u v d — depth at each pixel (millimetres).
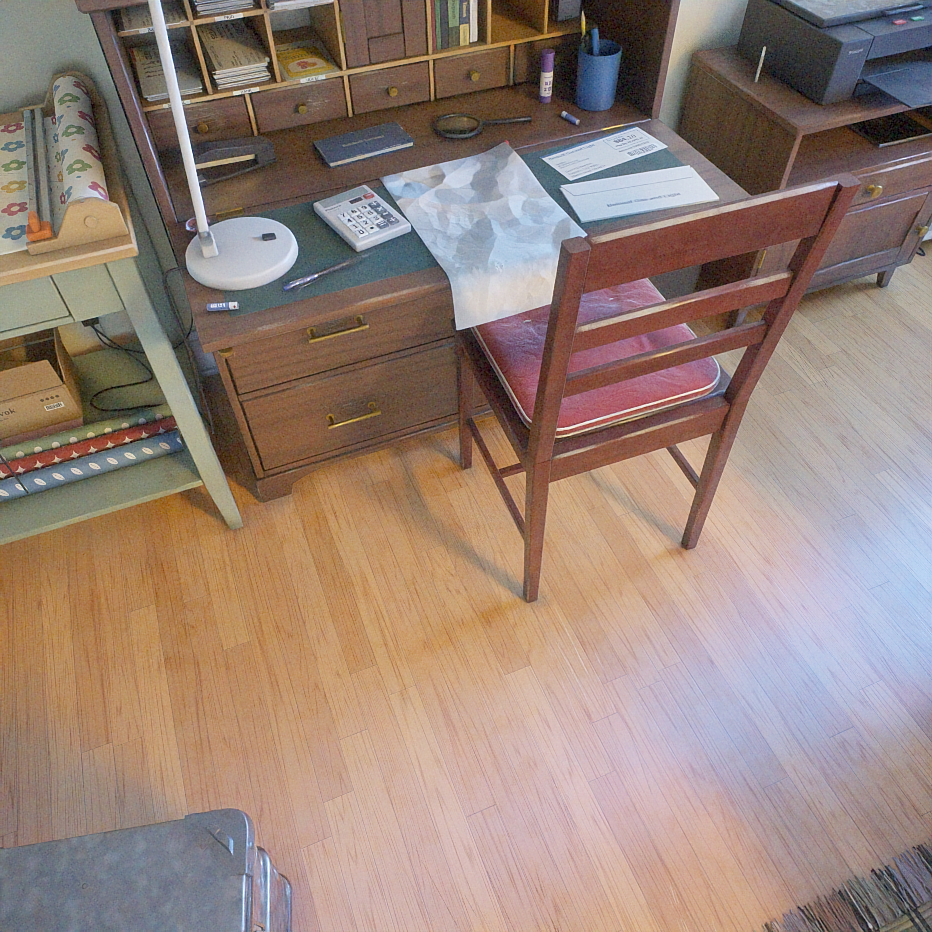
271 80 1360
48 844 993
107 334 1891
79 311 1219
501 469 1598
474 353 1438
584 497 1784
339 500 1788
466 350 1450
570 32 1491
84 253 1139
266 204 1256
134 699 1482
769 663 1511
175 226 1218
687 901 1247
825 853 1290
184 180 1308
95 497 1563
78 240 1147
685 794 1354
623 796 1353
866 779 1366
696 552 1681
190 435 1483
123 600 1623
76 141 1229
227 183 1300
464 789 1365
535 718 1446
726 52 1895
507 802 1350
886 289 2268
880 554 1671
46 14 1381
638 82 1431
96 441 1607
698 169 1309
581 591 1622
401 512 1763
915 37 1664
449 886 1266
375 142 1362
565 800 1350
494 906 1246
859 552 1675
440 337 1626
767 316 1180
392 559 1681
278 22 1493
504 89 1515
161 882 963
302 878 1276
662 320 1070
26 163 1313
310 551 1697
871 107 1698
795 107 1703
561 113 1446
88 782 1382
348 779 1379
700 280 2309
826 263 2059
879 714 1442
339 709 1463
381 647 1545
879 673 1495
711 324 2177
